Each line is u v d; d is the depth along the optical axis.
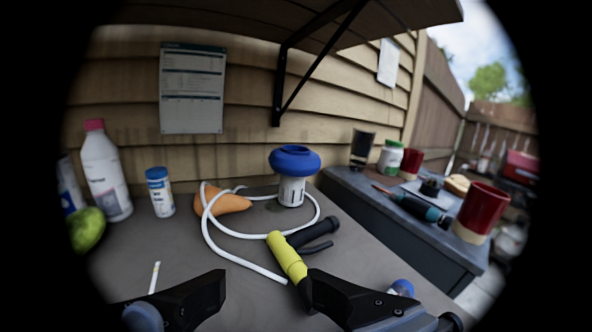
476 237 0.193
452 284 0.184
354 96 0.548
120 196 0.203
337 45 0.311
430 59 0.831
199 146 0.363
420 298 0.153
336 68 0.469
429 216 0.257
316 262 0.221
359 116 0.575
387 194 0.376
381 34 0.225
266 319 0.133
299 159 0.301
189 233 0.231
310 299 0.098
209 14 0.205
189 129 0.324
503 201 0.160
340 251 0.245
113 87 0.215
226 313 0.130
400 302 0.056
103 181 0.172
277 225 0.295
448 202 0.346
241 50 0.326
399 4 0.140
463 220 0.220
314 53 0.383
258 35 0.298
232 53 0.318
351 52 0.468
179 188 0.362
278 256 0.201
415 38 0.614
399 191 0.411
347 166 0.583
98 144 0.163
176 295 0.057
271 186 0.447
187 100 0.302
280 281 0.179
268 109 0.420
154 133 0.291
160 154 0.317
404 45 0.581
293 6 0.189
